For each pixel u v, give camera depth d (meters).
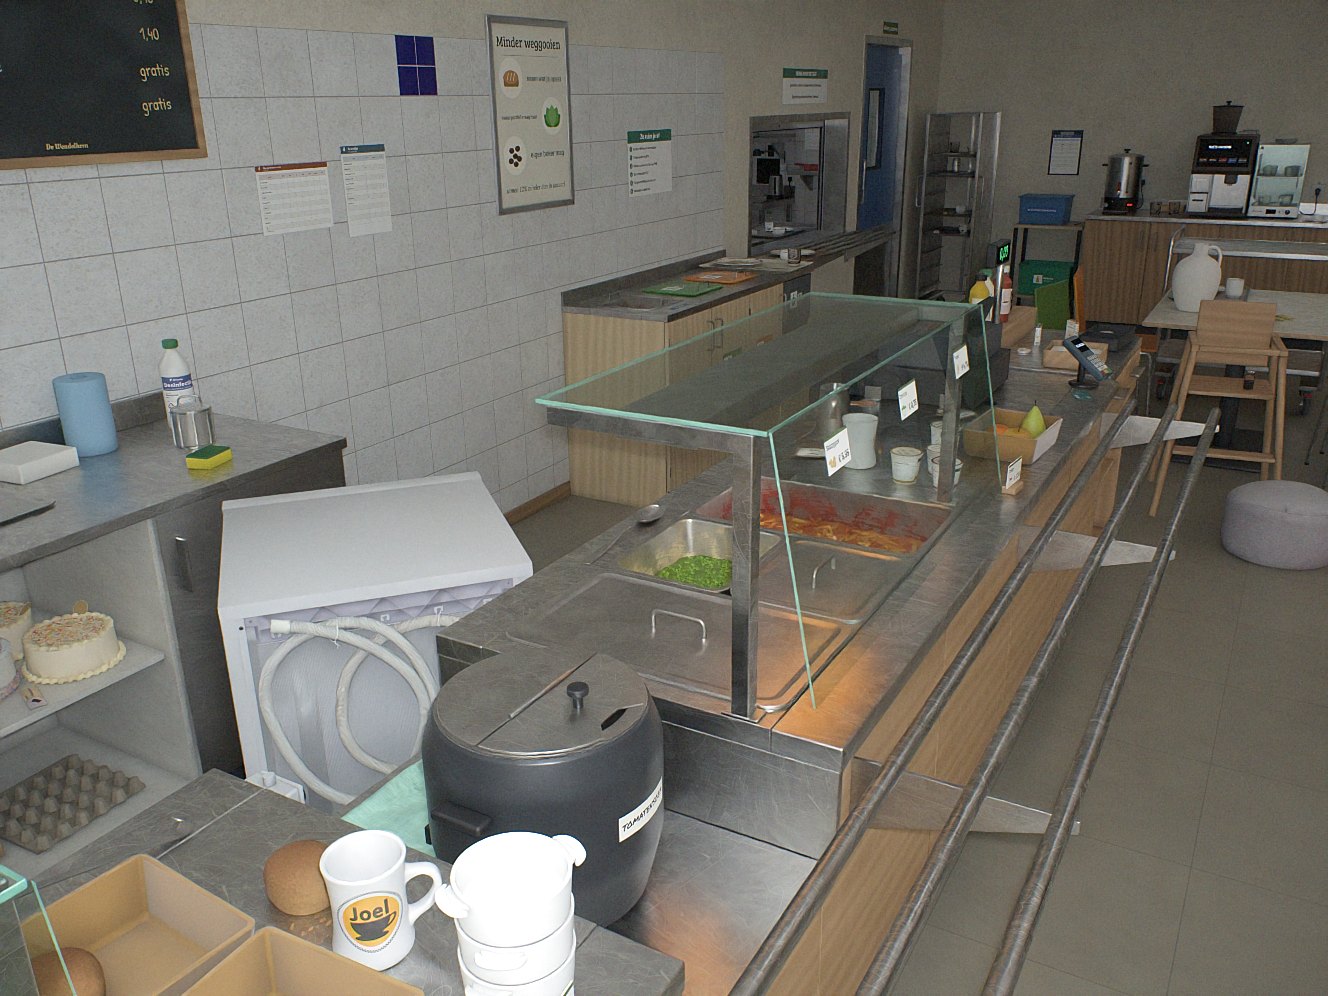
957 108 9.022
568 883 1.071
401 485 2.718
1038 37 8.561
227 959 1.081
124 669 2.625
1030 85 8.694
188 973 1.066
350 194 3.729
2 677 2.498
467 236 4.288
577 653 1.597
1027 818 1.540
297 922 1.235
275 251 3.502
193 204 3.219
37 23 2.741
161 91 3.060
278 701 2.171
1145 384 7.023
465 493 2.653
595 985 1.141
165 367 3.052
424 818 1.717
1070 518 3.201
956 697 2.238
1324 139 7.841
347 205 3.725
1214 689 3.441
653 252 5.528
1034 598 2.878
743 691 1.607
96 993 1.097
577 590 2.049
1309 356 6.561
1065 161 8.727
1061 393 3.354
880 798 1.523
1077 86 8.529
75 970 1.095
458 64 4.088
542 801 1.354
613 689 1.498
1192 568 4.313
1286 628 3.822
